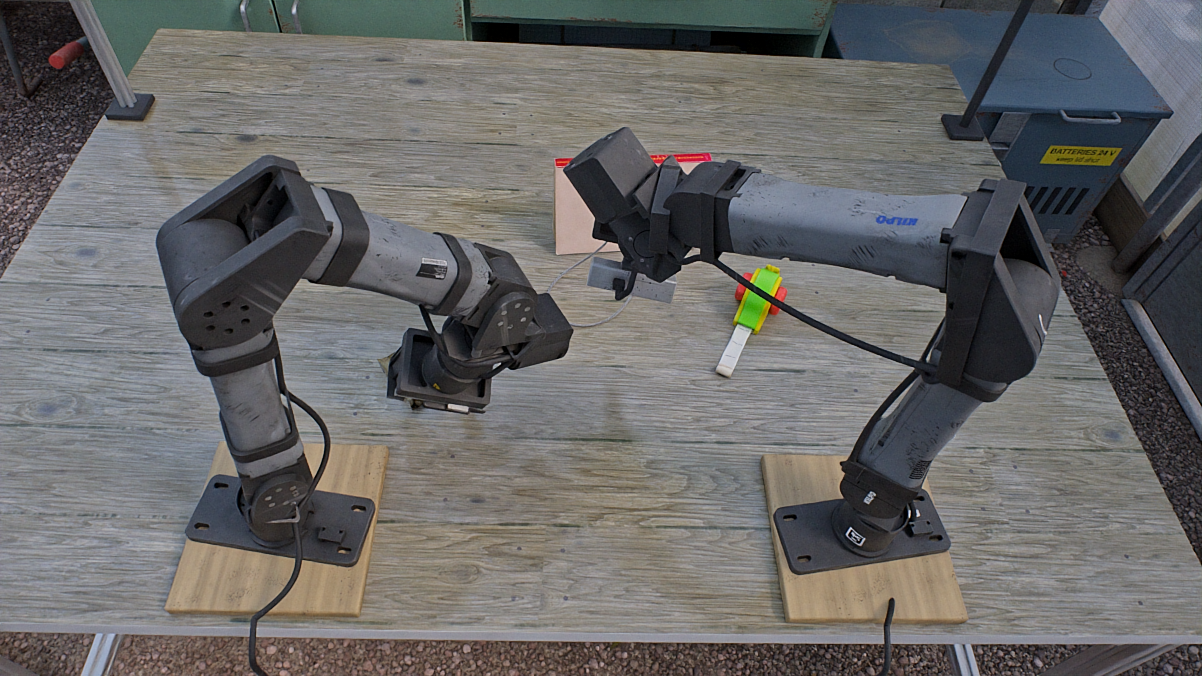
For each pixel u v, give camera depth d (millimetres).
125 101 1265
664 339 1044
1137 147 2023
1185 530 1742
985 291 523
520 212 1181
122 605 788
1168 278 2037
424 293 648
